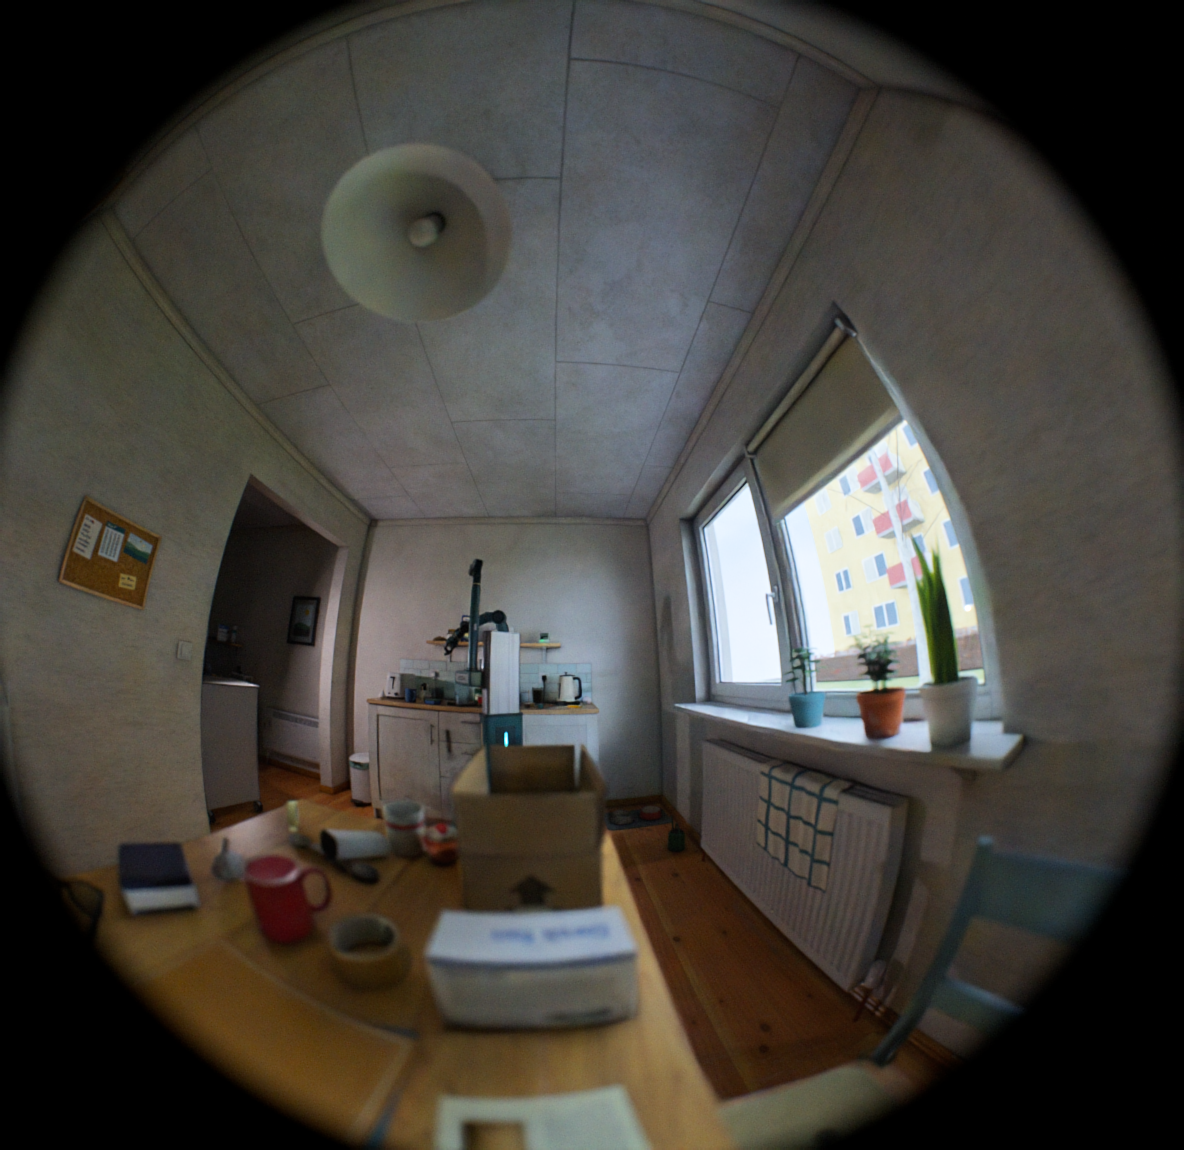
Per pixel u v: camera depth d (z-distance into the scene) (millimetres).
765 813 844
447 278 496
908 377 460
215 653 2077
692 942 699
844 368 729
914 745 399
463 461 1991
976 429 324
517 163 480
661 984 178
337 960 126
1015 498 264
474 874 293
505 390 1450
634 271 879
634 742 2344
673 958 631
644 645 2588
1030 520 237
